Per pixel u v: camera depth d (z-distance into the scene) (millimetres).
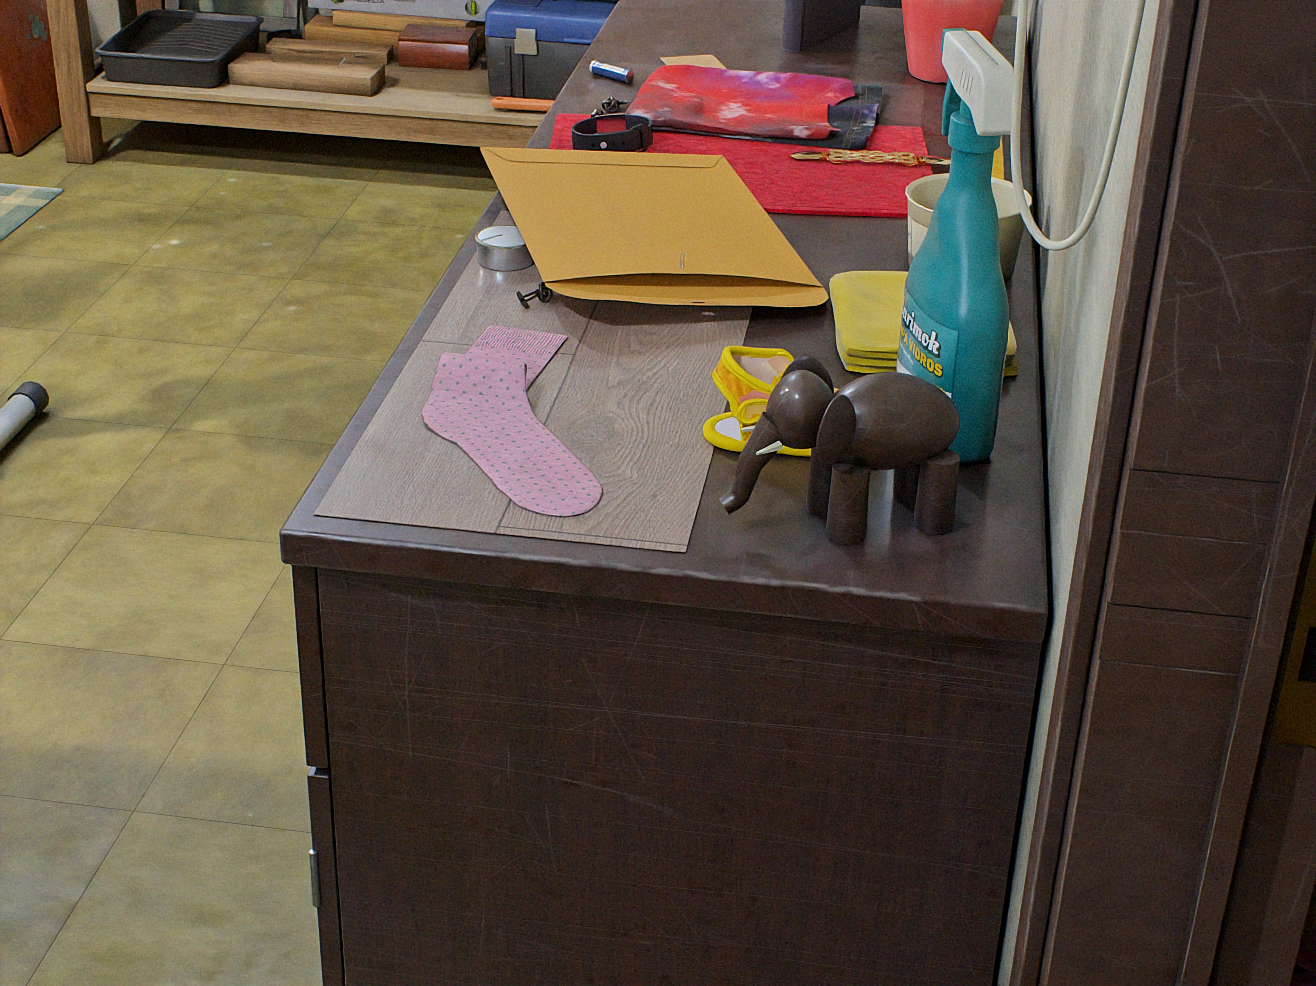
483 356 1440
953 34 1259
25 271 3560
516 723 1282
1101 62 1230
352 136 3942
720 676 1240
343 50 4128
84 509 2824
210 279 3553
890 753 1249
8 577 2659
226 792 2270
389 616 1256
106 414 3082
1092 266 1151
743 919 1333
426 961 1395
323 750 1319
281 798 2263
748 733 1258
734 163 1813
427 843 1342
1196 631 901
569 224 1617
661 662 1241
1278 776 932
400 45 4104
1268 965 987
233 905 2103
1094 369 1075
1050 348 1428
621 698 1259
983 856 1277
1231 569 883
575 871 1335
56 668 2476
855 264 1622
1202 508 870
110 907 2094
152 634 2549
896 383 1205
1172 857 964
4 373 3197
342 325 3397
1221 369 838
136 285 3520
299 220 3814
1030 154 1874
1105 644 911
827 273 1603
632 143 1816
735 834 1299
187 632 2556
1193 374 841
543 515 1245
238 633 2557
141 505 2838
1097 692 925
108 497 2856
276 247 3692
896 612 1184
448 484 1276
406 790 1323
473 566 1213
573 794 1303
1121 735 934
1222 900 957
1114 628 907
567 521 1239
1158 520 877
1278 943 980
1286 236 805
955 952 1319
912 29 2038
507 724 1283
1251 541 875
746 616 1215
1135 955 997
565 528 1231
